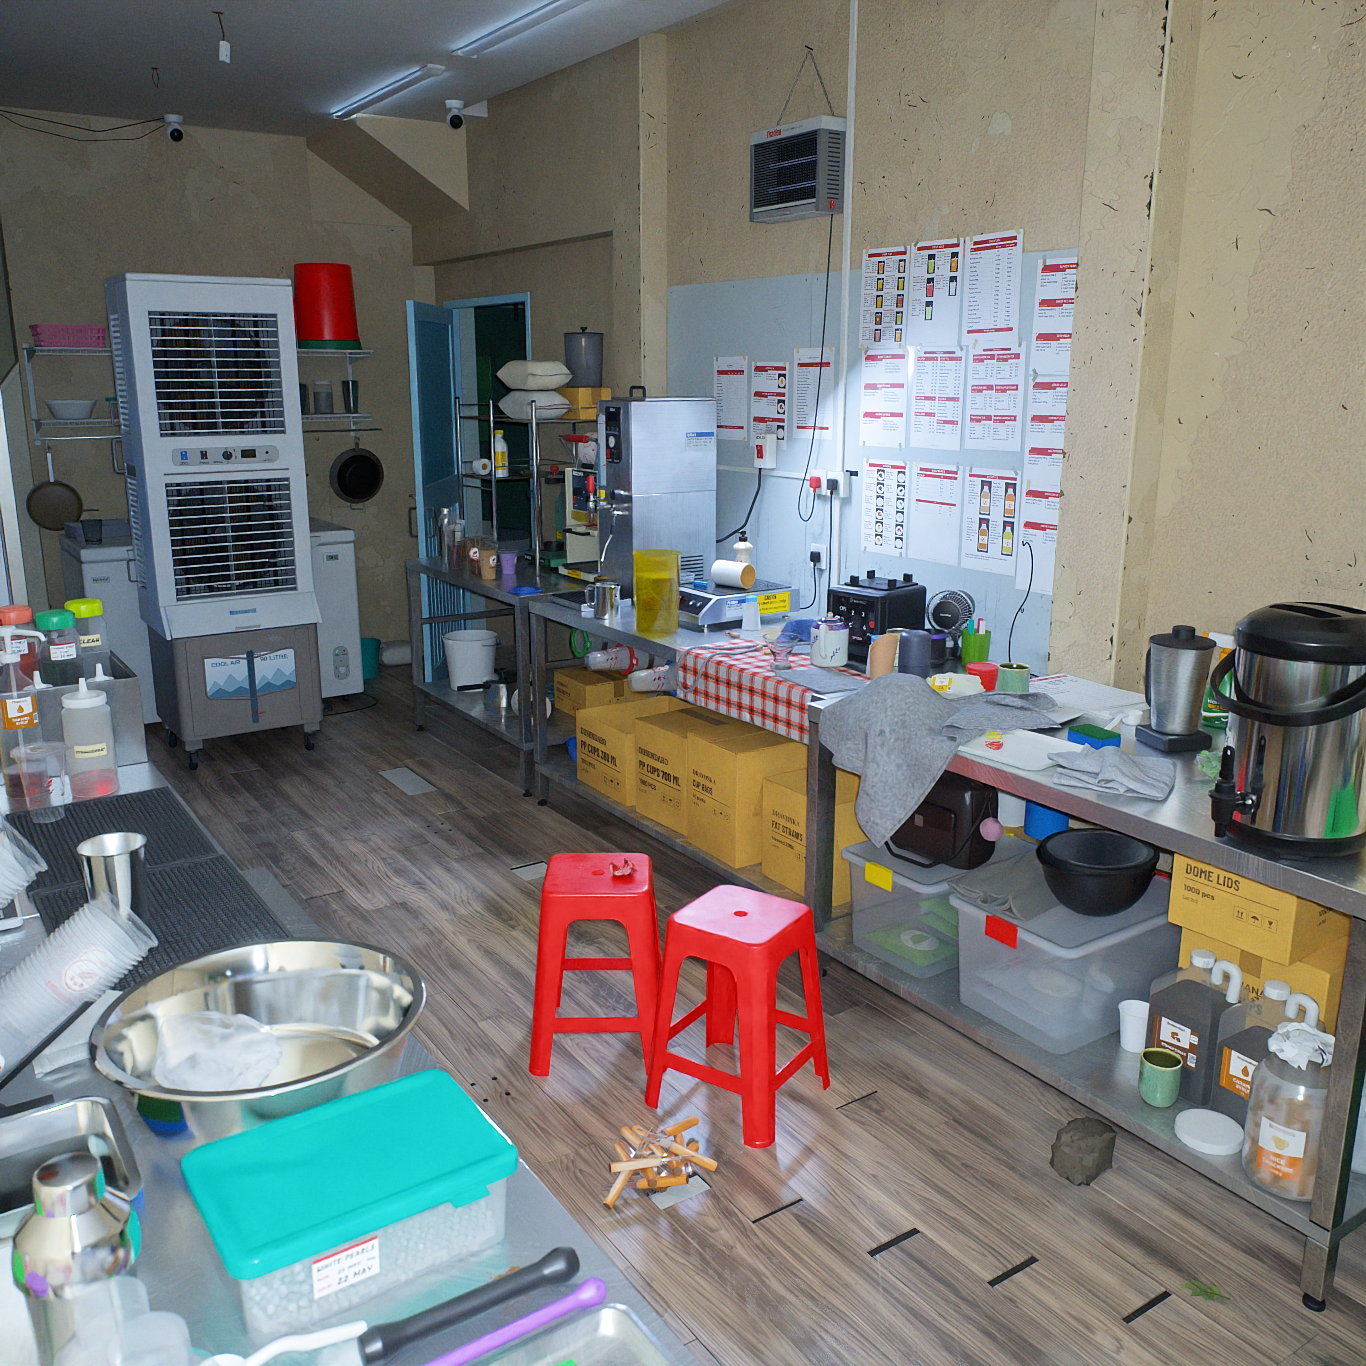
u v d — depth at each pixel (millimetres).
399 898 3913
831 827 3308
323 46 4534
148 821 2309
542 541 5894
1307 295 2846
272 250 6339
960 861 3024
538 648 4587
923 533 3963
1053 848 2801
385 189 6367
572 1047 3054
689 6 4033
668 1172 2564
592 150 5085
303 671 5241
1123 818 2391
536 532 5040
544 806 4736
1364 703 2028
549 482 5229
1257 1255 2339
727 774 3683
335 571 6004
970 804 2983
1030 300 3492
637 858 3069
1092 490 3267
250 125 6008
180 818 2318
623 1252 2346
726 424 4763
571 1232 1223
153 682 5391
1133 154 3035
